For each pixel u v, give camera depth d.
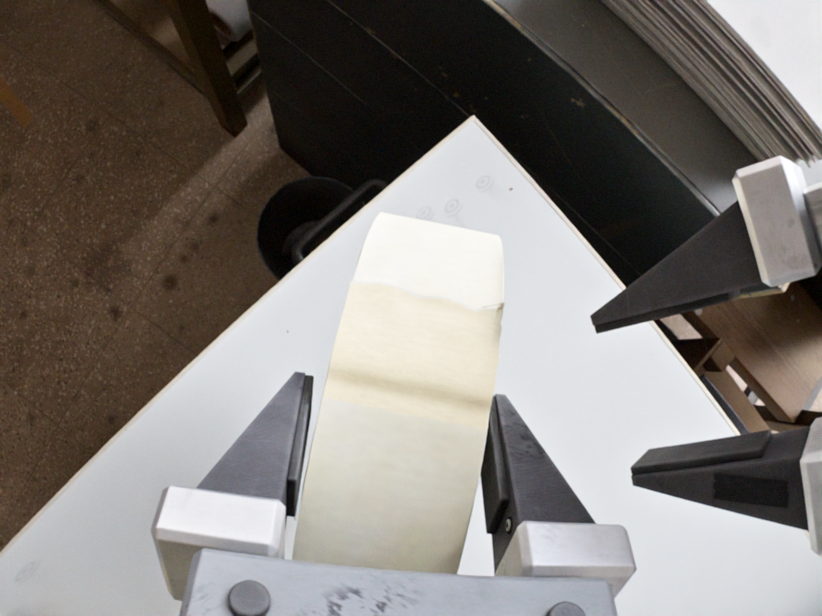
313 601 0.085
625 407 0.325
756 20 0.279
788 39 0.281
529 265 0.322
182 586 0.108
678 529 0.326
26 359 0.989
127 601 0.286
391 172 0.731
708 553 0.328
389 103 0.557
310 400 0.140
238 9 0.779
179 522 0.100
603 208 0.436
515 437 0.136
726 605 0.328
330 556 0.130
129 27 0.913
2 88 1.002
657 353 0.329
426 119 0.530
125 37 1.041
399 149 0.644
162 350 1.023
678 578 0.325
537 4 0.332
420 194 0.317
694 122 0.341
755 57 0.280
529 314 0.321
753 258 0.108
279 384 0.303
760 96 0.301
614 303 0.131
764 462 0.112
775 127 0.312
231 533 0.100
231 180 1.054
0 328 0.985
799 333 0.852
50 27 1.021
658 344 0.330
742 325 0.838
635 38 0.339
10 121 1.004
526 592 0.091
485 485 0.138
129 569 0.288
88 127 1.024
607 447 0.323
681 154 0.338
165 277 1.031
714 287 0.115
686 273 0.119
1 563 0.277
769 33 0.279
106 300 1.015
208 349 0.299
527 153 0.452
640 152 0.346
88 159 1.022
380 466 0.131
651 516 0.324
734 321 0.836
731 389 0.636
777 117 0.303
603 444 0.322
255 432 0.125
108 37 1.036
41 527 0.282
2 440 0.974
